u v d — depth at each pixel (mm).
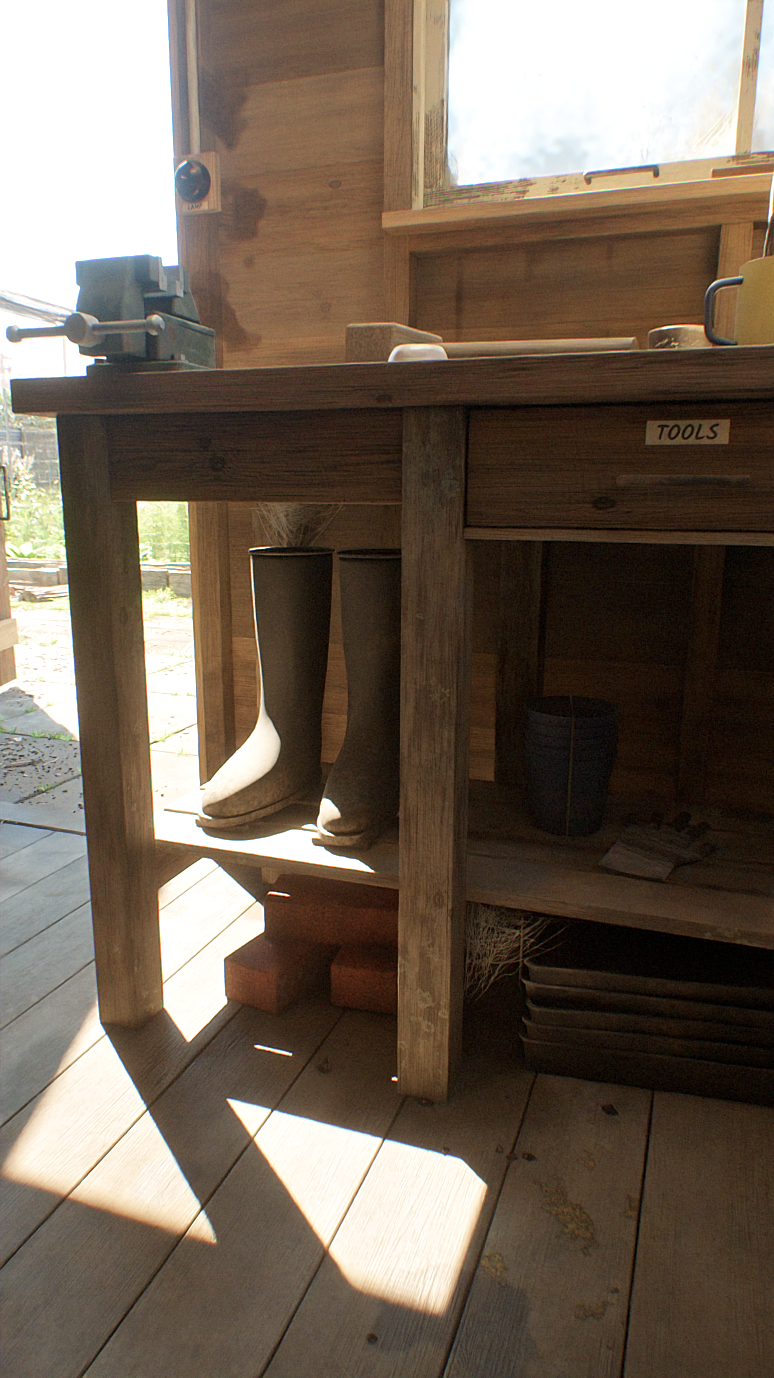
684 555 1455
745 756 1486
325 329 1581
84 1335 786
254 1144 1017
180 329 1036
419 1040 1078
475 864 1157
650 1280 845
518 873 1130
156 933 1252
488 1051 1189
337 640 1694
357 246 1533
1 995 1314
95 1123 1049
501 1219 914
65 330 927
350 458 970
